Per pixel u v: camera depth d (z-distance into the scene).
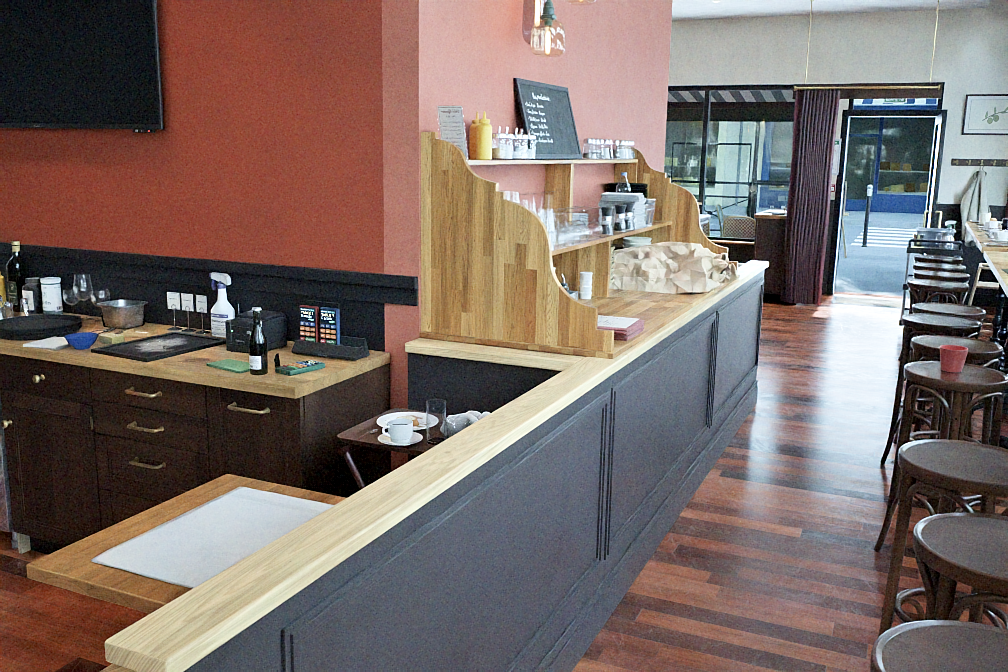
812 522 4.220
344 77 3.350
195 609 1.388
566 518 2.816
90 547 2.099
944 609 1.989
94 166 3.938
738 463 5.006
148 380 3.251
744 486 4.661
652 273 4.504
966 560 1.969
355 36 3.301
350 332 3.538
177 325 3.901
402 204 3.343
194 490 2.456
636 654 3.084
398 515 1.800
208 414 3.161
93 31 3.731
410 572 1.917
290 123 3.483
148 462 3.333
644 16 5.609
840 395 6.467
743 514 4.299
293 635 1.529
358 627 1.746
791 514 4.309
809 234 10.028
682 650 3.114
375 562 1.769
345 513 1.762
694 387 4.370
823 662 3.056
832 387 6.686
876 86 9.518
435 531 1.973
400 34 3.226
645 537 3.709
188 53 3.624
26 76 3.931
